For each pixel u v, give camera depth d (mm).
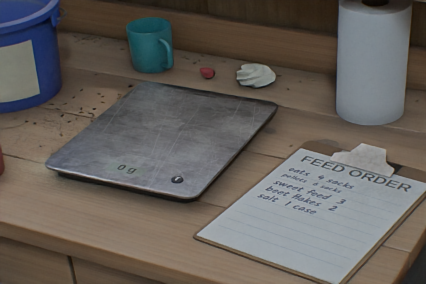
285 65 1730
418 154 1453
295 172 1416
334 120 1557
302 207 1336
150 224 1327
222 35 1754
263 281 1207
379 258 1236
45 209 1372
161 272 1255
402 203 1332
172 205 1365
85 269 1381
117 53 1824
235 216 1324
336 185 1380
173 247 1278
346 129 1530
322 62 1688
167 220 1333
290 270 1217
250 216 1323
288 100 1626
